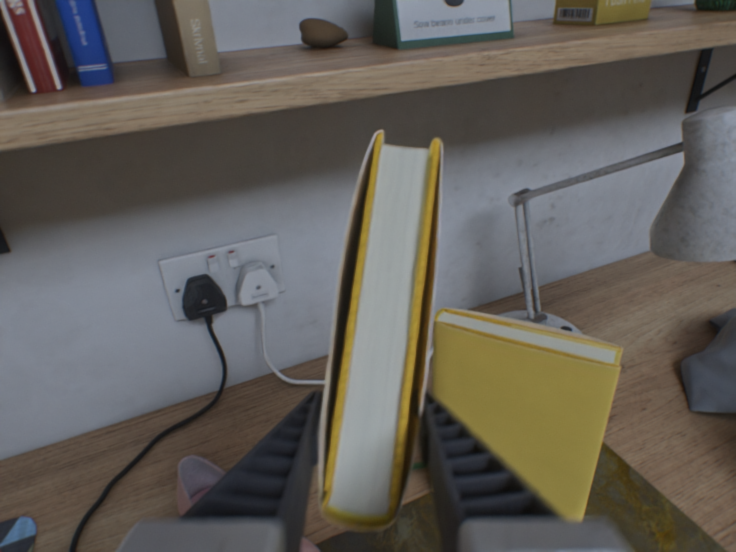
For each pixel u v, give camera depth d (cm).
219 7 51.9
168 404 70.0
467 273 82.8
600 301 83.5
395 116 65.3
